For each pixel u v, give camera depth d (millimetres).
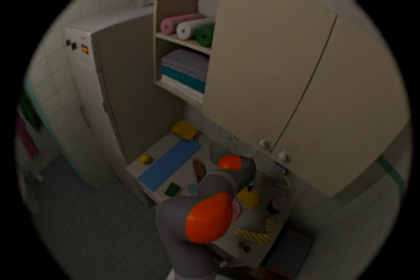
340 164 541
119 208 1782
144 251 1539
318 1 460
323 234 1225
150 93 1002
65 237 1336
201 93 848
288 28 402
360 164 479
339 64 370
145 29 687
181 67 794
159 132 1313
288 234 1277
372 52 275
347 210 966
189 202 467
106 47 580
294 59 453
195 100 889
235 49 550
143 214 1803
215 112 792
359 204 868
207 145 1386
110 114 823
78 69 790
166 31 706
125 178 1629
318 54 396
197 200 476
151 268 1431
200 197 495
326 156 567
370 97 351
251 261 887
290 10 360
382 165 642
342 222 1052
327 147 546
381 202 693
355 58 325
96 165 1651
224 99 717
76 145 1293
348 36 301
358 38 283
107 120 866
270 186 1234
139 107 989
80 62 702
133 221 1726
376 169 682
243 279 1475
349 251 718
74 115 1138
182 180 1177
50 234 1262
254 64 546
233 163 784
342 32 307
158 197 1076
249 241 971
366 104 371
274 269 1068
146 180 1122
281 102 571
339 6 413
